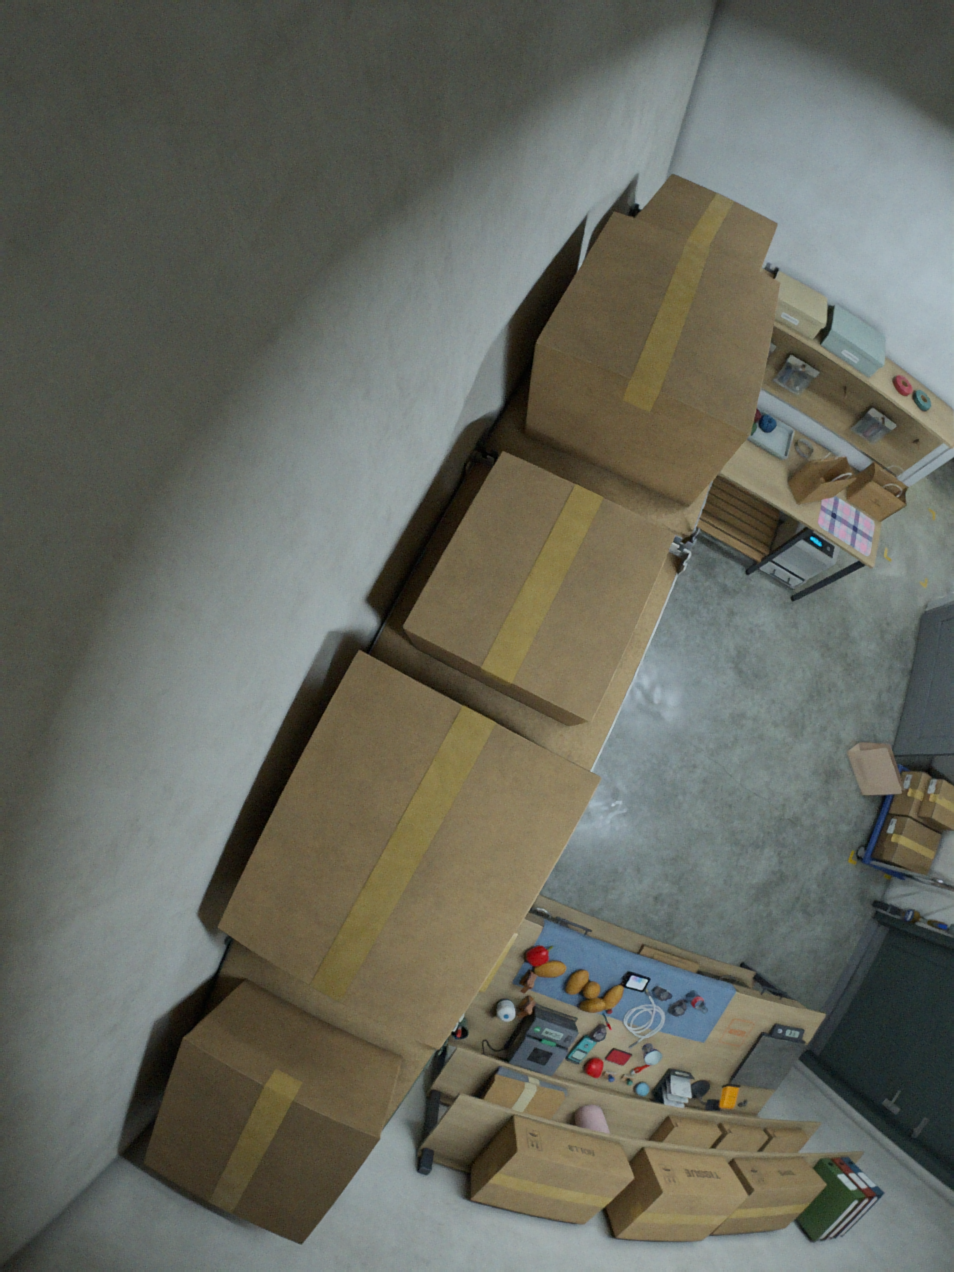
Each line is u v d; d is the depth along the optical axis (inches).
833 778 114.92
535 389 35.49
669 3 17.78
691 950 108.16
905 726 113.93
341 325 16.20
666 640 120.53
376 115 10.27
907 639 121.05
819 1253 25.17
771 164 45.87
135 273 7.75
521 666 31.24
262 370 13.82
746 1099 69.49
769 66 30.78
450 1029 25.34
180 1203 21.26
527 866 27.08
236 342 12.09
